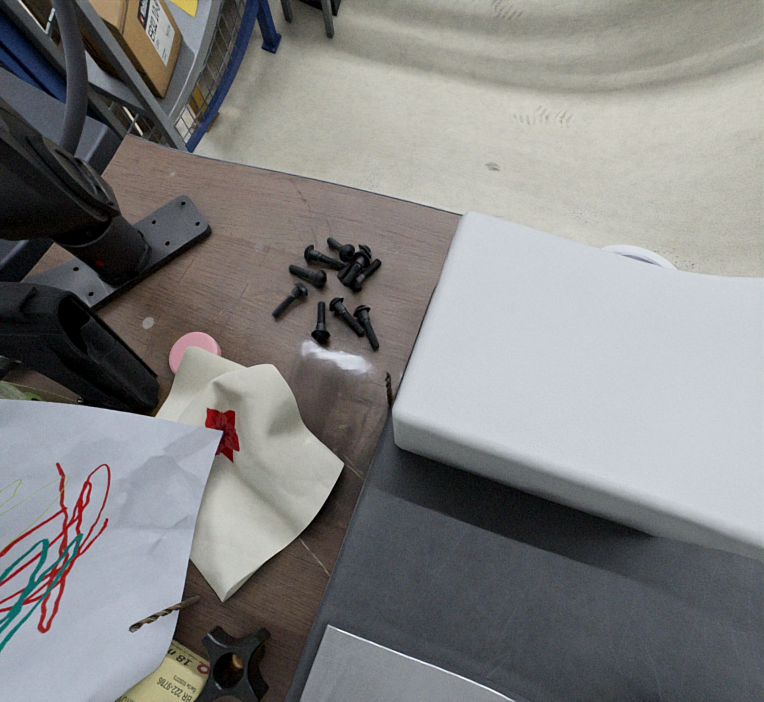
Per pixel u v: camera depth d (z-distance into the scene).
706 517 0.159
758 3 1.604
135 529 0.290
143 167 0.475
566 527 0.238
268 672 0.311
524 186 1.501
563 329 0.185
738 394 0.172
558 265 0.195
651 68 1.607
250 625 0.322
